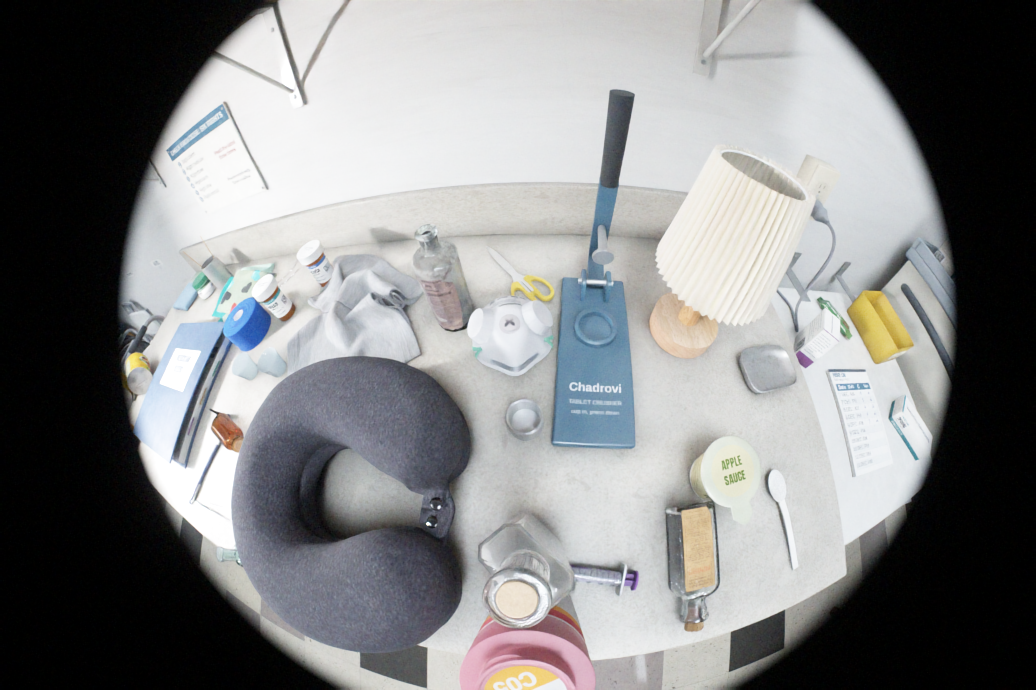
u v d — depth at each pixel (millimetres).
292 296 441
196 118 226
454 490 267
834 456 286
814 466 244
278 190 406
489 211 467
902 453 247
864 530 198
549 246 488
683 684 453
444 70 288
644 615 180
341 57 244
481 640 99
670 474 270
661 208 445
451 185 444
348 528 230
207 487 216
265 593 105
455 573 182
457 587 174
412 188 444
